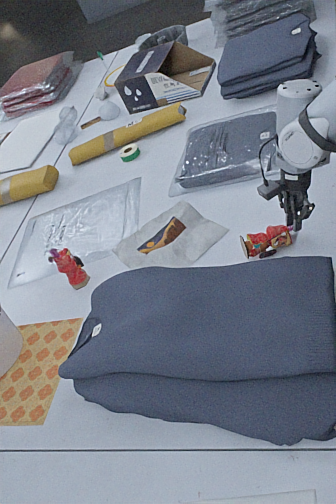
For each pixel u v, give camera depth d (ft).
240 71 6.631
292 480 3.296
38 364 4.972
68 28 24.911
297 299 3.840
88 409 4.353
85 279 5.587
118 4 23.110
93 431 4.176
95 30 22.864
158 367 3.792
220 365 3.667
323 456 3.322
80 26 24.301
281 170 4.371
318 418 3.329
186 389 3.797
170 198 6.024
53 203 7.062
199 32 9.276
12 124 9.845
